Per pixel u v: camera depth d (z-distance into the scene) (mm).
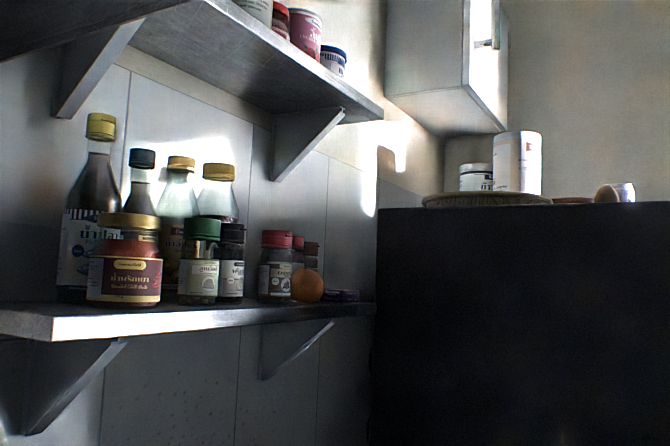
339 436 1125
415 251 990
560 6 1623
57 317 402
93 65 545
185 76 748
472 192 996
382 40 1334
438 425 932
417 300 977
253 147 881
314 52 829
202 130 777
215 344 797
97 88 624
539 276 875
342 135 1148
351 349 1175
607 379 809
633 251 810
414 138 1520
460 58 1241
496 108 1462
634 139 1481
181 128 741
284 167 913
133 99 670
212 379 790
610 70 1532
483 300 917
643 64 1490
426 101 1351
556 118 1594
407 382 969
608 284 823
